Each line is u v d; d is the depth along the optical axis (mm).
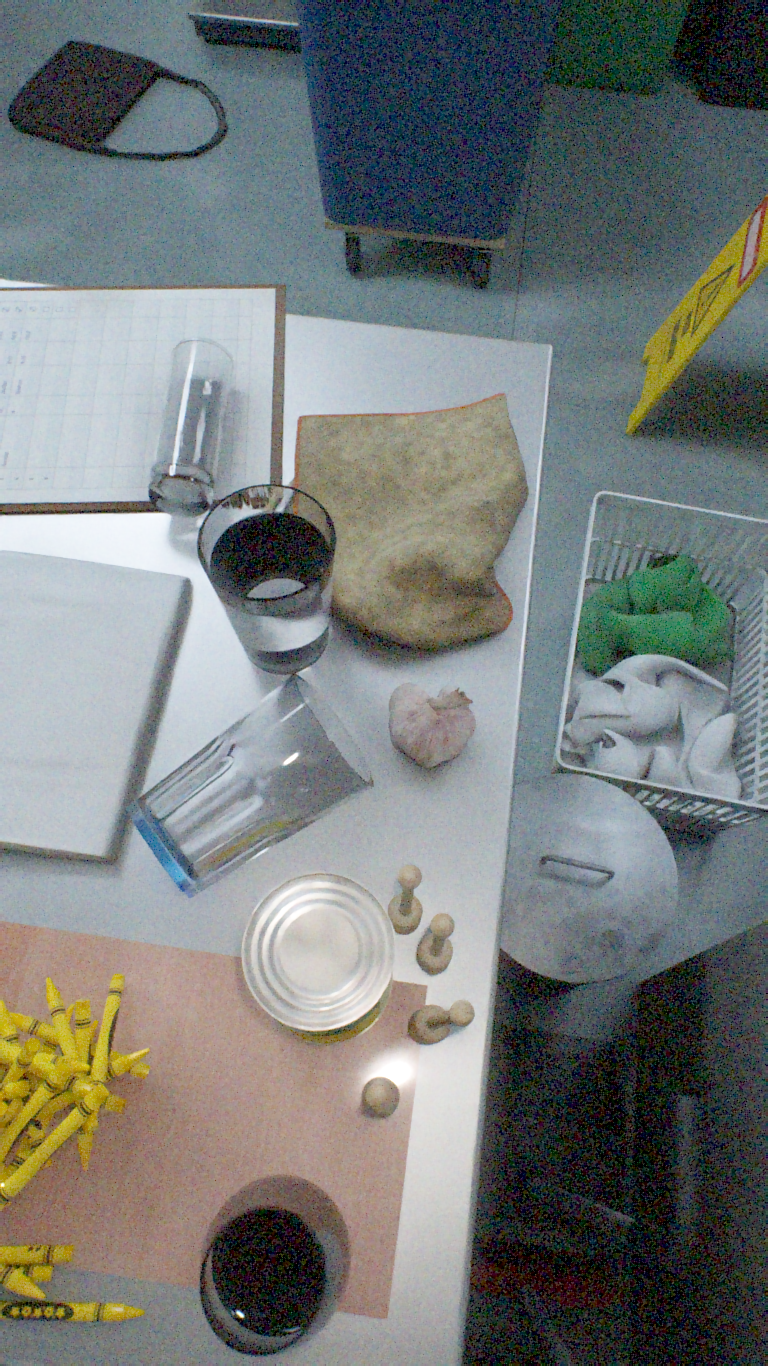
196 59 2616
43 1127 493
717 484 2015
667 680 1719
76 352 745
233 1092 519
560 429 2072
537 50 1710
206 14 2556
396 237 2324
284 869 574
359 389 739
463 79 1768
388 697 625
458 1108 518
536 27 1667
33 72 2578
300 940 458
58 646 621
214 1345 469
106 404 723
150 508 683
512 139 1872
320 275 2263
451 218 2063
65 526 679
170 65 2602
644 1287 1311
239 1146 507
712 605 1804
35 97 2480
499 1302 1369
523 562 672
